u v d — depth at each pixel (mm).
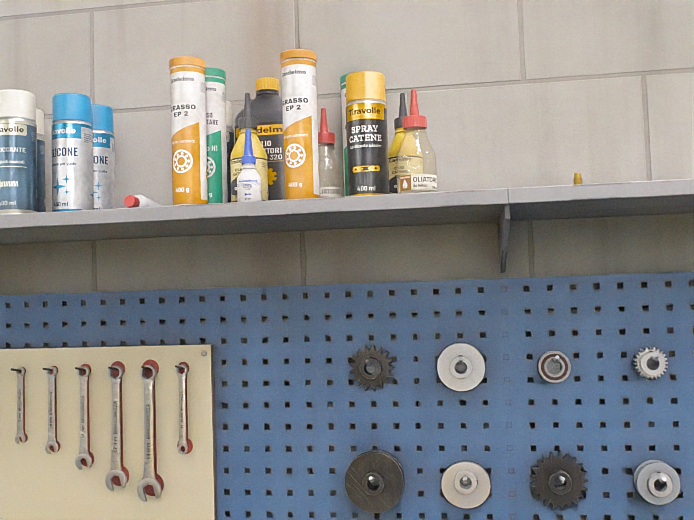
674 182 1034
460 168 1348
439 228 1349
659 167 1297
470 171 1345
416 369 1319
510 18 1347
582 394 1275
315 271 1379
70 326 1420
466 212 1163
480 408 1300
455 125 1353
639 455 1257
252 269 1397
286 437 1348
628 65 1313
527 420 1287
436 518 1302
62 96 1252
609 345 1272
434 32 1367
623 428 1263
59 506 1390
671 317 1260
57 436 1397
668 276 1263
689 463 1245
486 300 1307
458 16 1361
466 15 1359
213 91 1250
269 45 1412
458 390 1275
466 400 1304
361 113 1179
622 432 1263
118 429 1365
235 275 1401
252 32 1419
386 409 1324
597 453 1267
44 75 1479
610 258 1302
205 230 1319
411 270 1353
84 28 1471
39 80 1480
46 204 1465
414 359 1344
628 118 1308
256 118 1300
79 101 1259
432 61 1365
